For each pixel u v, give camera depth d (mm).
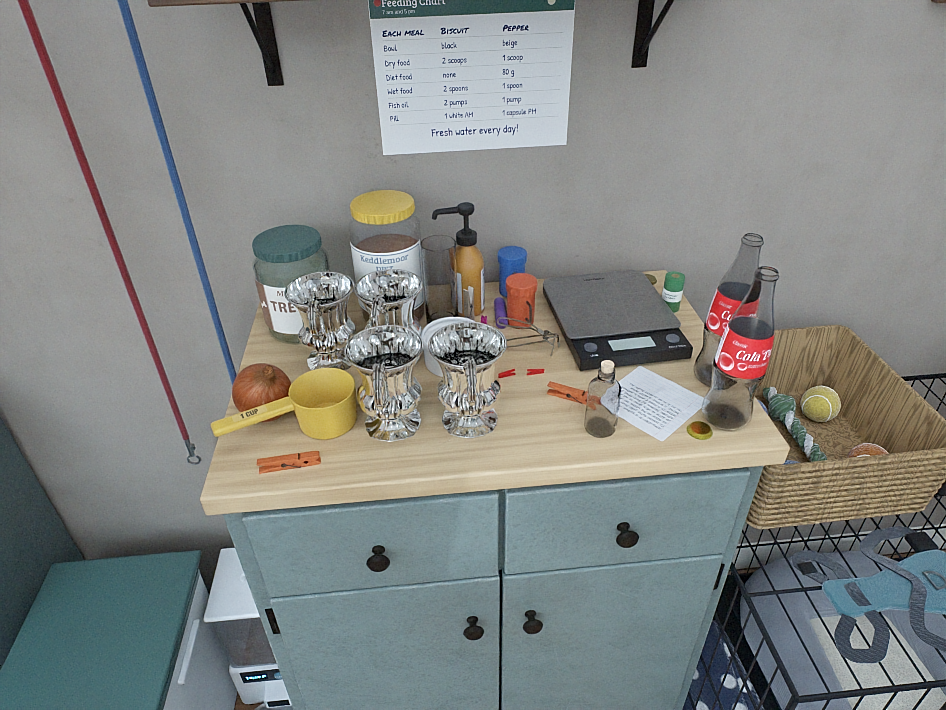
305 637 937
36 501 1289
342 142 990
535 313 1047
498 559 882
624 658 1054
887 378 1101
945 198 1144
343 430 824
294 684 1043
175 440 1294
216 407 1257
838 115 1039
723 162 1066
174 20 876
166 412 1252
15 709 1049
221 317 1144
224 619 1256
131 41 829
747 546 1596
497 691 1077
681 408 855
